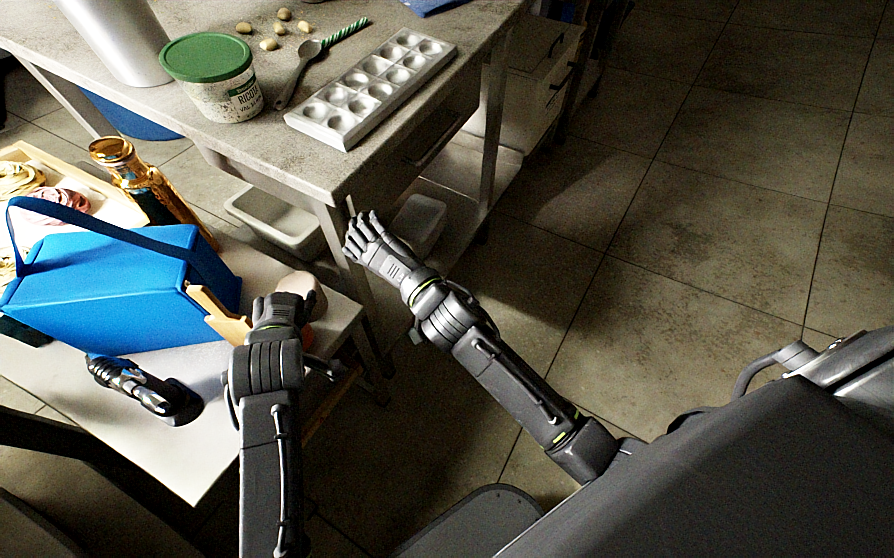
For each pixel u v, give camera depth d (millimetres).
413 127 710
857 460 138
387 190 776
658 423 1287
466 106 927
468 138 1681
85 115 967
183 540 994
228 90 632
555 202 1829
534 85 1397
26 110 2154
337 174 613
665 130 2085
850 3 2605
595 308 1518
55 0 636
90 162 1968
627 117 2152
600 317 1497
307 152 640
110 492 1055
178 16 851
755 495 131
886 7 2552
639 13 2709
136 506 1036
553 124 1816
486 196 1467
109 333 716
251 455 413
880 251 1644
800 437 141
